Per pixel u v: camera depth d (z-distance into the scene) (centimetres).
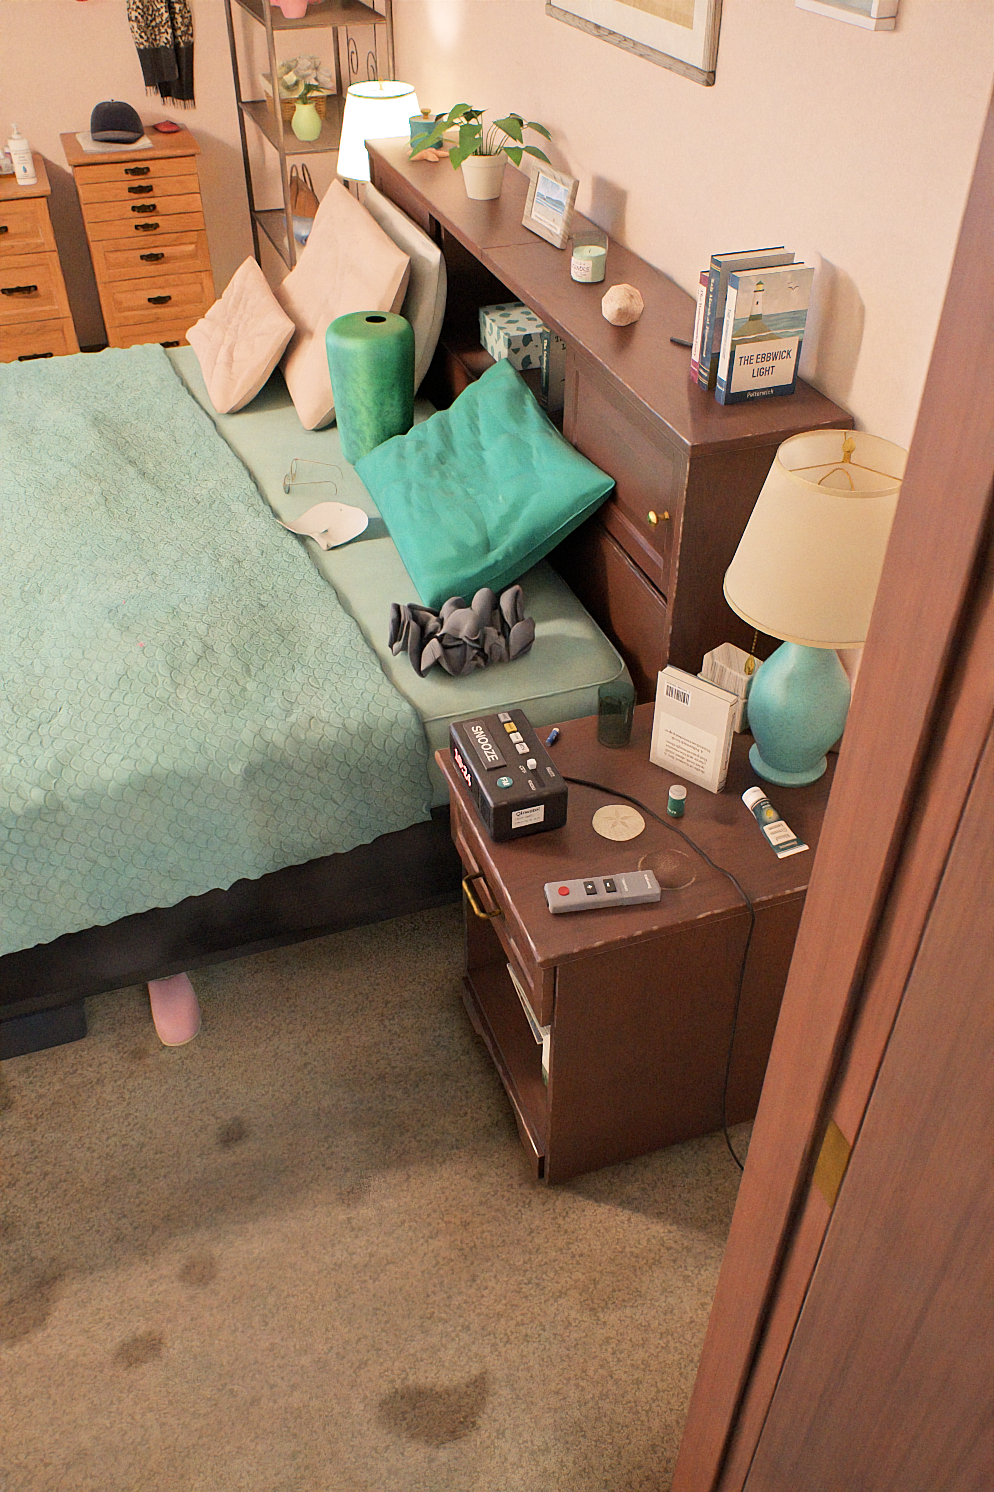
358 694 218.7
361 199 482.6
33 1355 195.5
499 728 202.1
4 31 428.9
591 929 179.7
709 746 198.2
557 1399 190.1
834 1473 113.7
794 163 204.0
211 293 468.7
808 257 205.9
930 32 167.7
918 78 171.8
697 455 194.6
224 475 283.0
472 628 219.6
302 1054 240.0
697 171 234.3
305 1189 217.7
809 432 180.2
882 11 172.1
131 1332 198.2
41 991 225.0
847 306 198.5
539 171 270.9
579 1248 209.0
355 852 230.3
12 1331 198.4
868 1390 102.9
